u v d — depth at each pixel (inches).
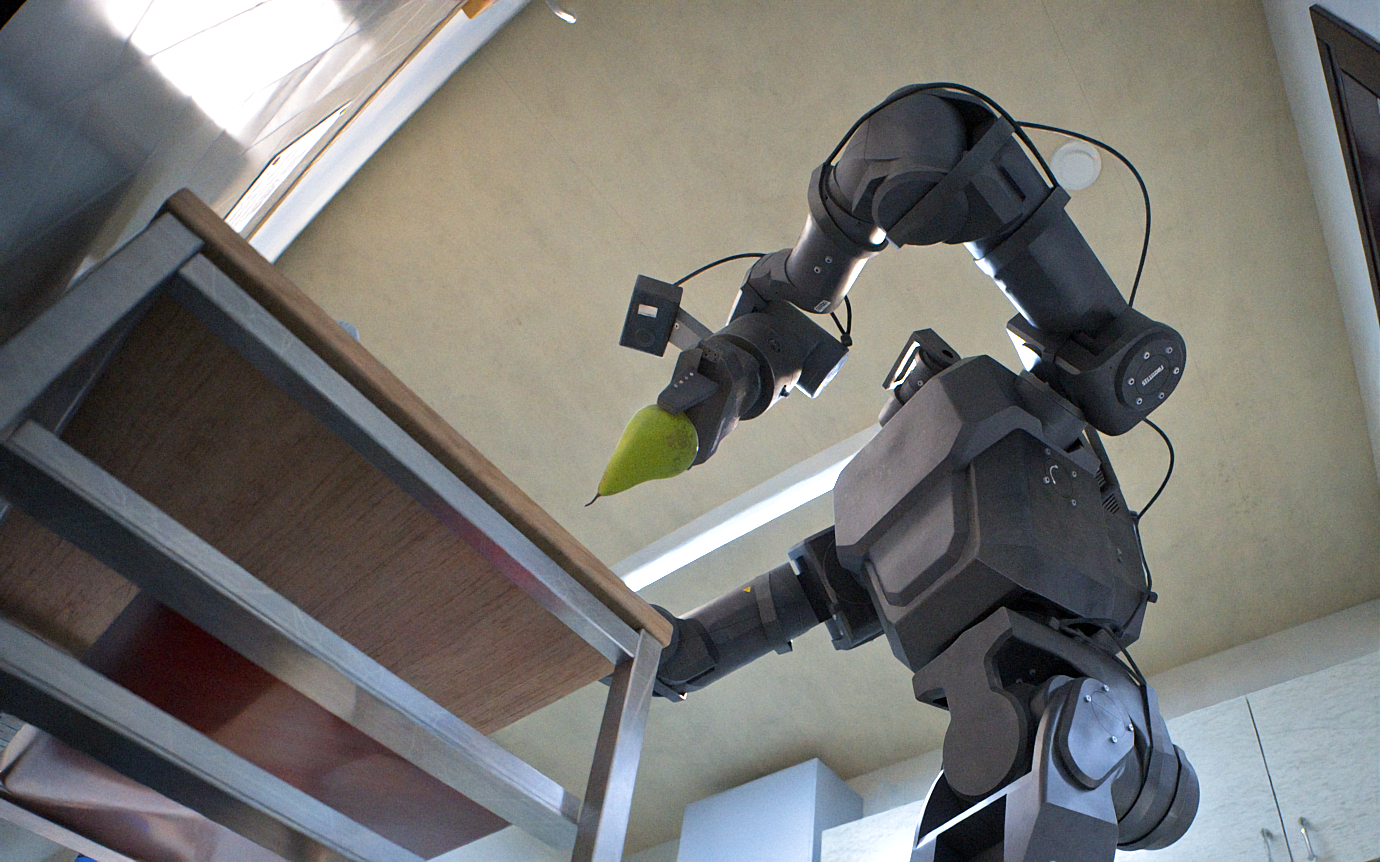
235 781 13.98
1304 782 82.18
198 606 14.82
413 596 23.18
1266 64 55.49
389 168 61.17
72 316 12.26
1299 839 79.71
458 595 23.21
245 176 21.50
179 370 17.01
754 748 126.57
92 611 23.08
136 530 13.32
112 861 23.37
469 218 65.20
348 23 16.49
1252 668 105.72
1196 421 82.19
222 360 16.92
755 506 89.87
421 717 18.01
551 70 56.29
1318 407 79.99
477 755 19.10
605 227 66.73
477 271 69.12
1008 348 76.57
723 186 64.37
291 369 16.10
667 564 94.70
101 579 22.04
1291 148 60.37
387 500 20.44
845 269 29.96
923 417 34.91
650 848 149.72
